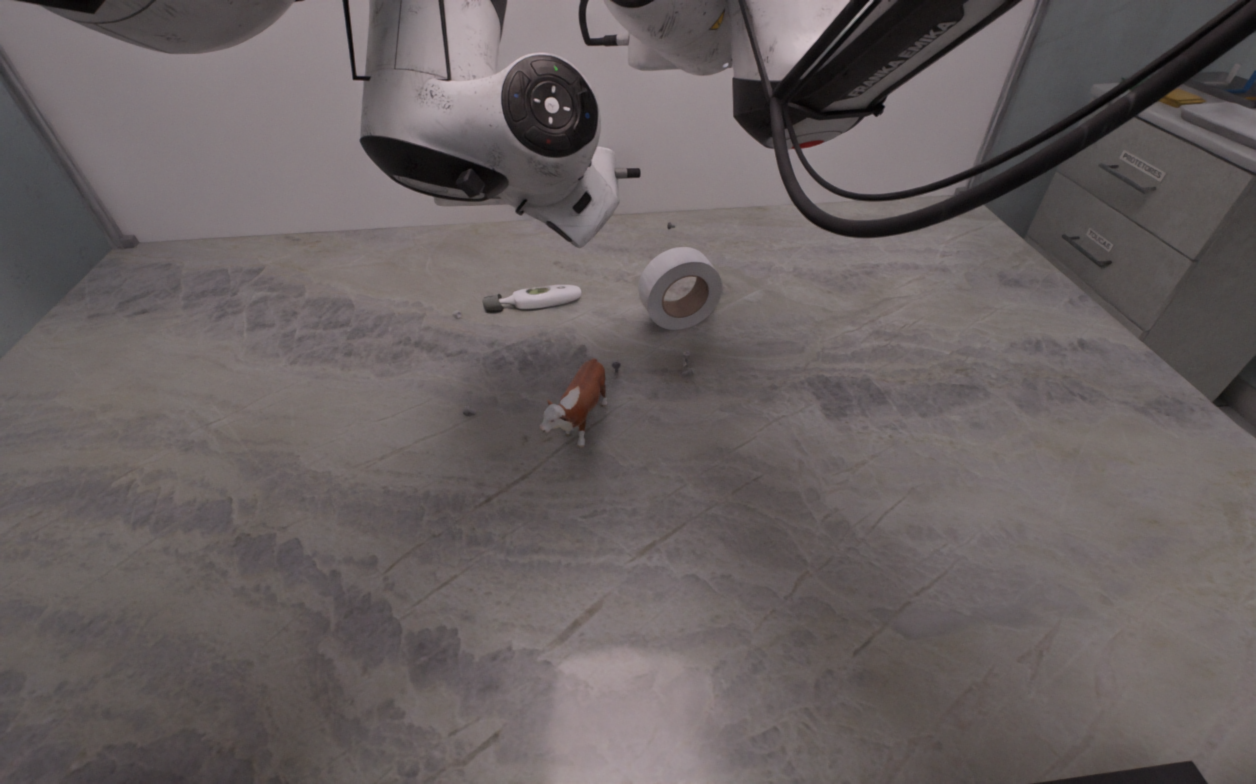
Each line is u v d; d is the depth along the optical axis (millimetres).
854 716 529
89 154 1026
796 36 386
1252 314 1525
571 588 619
